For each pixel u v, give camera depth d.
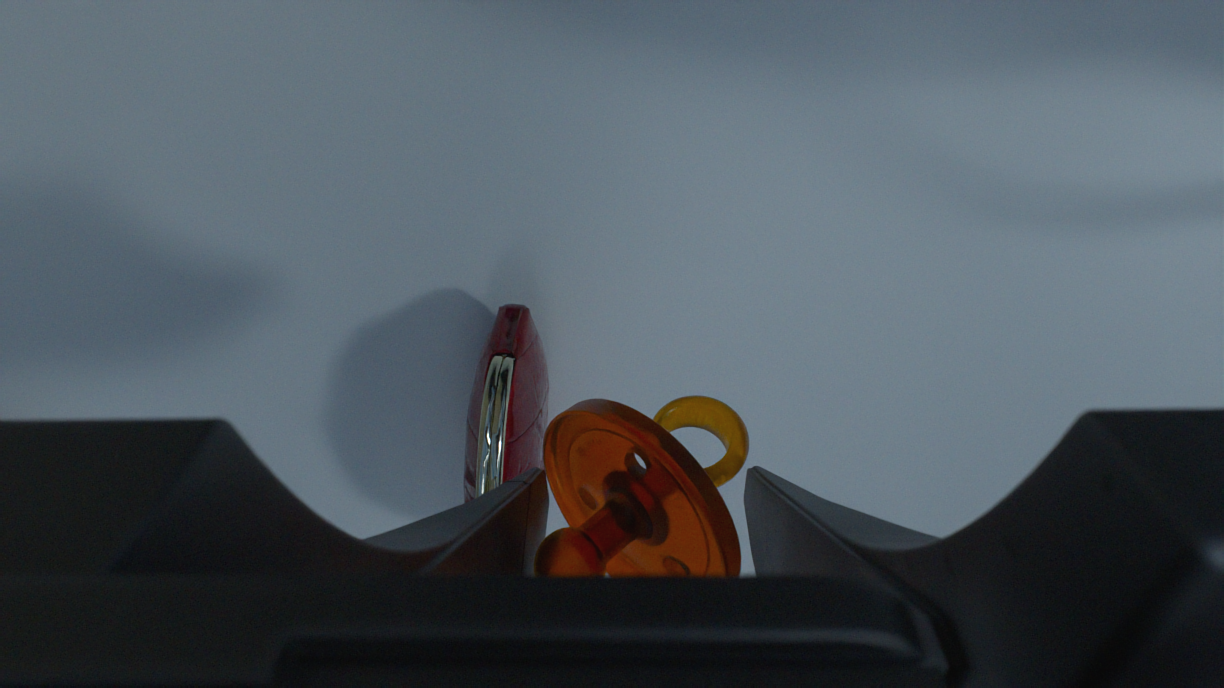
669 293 0.343
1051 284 0.342
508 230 0.336
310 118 0.323
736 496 0.371
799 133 0.324
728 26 0.313
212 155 0.328
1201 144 0.325
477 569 0.097
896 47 0.315
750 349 0.350
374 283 0.343
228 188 0.331
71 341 0.351
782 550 0.117
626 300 0.344
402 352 0.352
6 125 0.325
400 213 0.334
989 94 0.319
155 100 0.321
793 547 0.109
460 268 0.341
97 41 0.315
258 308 0.346
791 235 0.336
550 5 0.311
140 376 0.355
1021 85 0.318
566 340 0.350
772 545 0.124
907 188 0.330
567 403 0.358
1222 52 0.315
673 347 0.350
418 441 0.364
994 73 0.317
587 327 0.348
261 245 0.338
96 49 0.316
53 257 0.340
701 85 0.319
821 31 0.313
